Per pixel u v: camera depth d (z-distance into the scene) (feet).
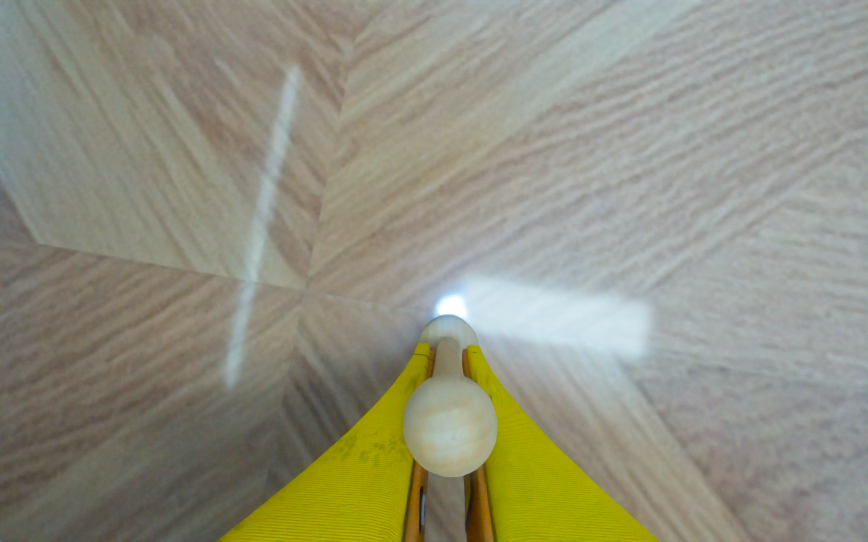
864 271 0.487
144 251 0.542
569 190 0.517
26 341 0.538
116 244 0.545
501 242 0.515
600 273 0.504
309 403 0.508
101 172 0.557
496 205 0.521
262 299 0.526
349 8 0.561
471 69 0.542
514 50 0.541
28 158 0.566
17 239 0.554
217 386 0.517
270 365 0.516
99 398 0.524
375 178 0.534
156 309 0.532
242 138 0.550
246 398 0.513
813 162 0.504
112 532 0.506
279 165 0.543
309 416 0.507
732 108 0.516
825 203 0.498
